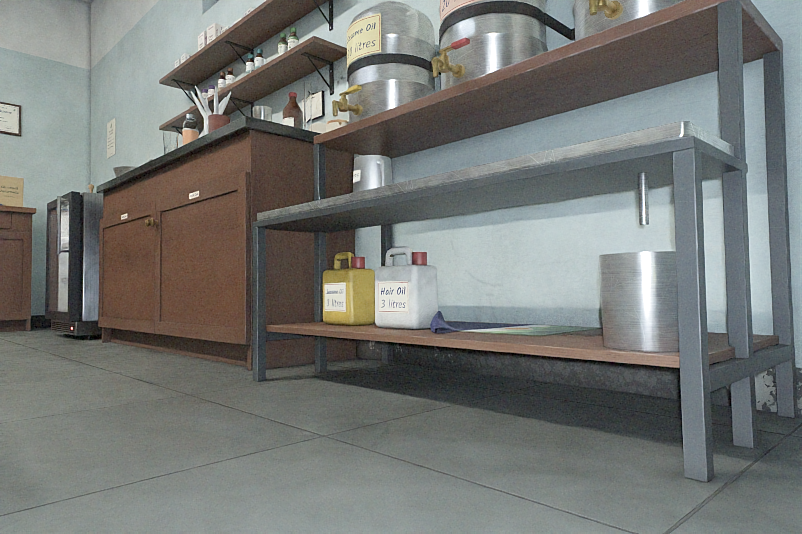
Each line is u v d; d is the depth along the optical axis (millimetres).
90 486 779
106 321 2957
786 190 1168
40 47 4728
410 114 1550
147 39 3968
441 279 1885
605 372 1459
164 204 2412
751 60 1222
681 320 791
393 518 652
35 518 674
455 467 835
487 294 1742
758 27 1068
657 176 984
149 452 938
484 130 1715
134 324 2649
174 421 1159
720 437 992
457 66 1411
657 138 825
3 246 4049
